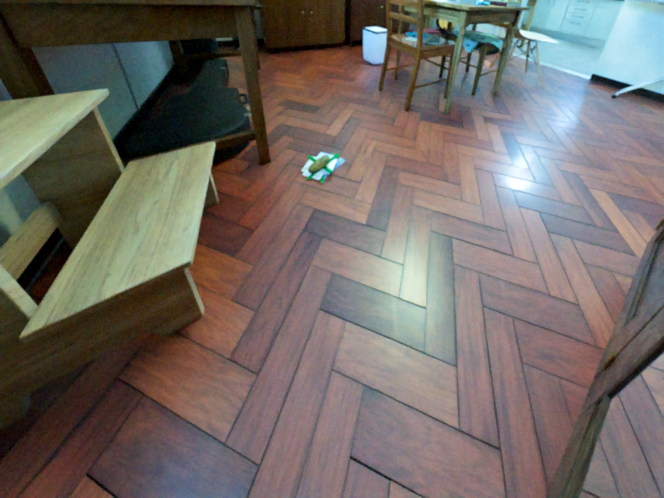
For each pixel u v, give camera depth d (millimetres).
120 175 621
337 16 2551
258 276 619
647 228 841
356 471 383
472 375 489
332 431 416
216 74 1450
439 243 735
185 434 402
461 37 1290
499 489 379
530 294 628
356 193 883
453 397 460
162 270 429
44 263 603
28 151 375
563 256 727
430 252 708
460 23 1268
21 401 394
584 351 535
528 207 885
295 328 533
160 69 1472
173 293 478
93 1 550
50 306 373
